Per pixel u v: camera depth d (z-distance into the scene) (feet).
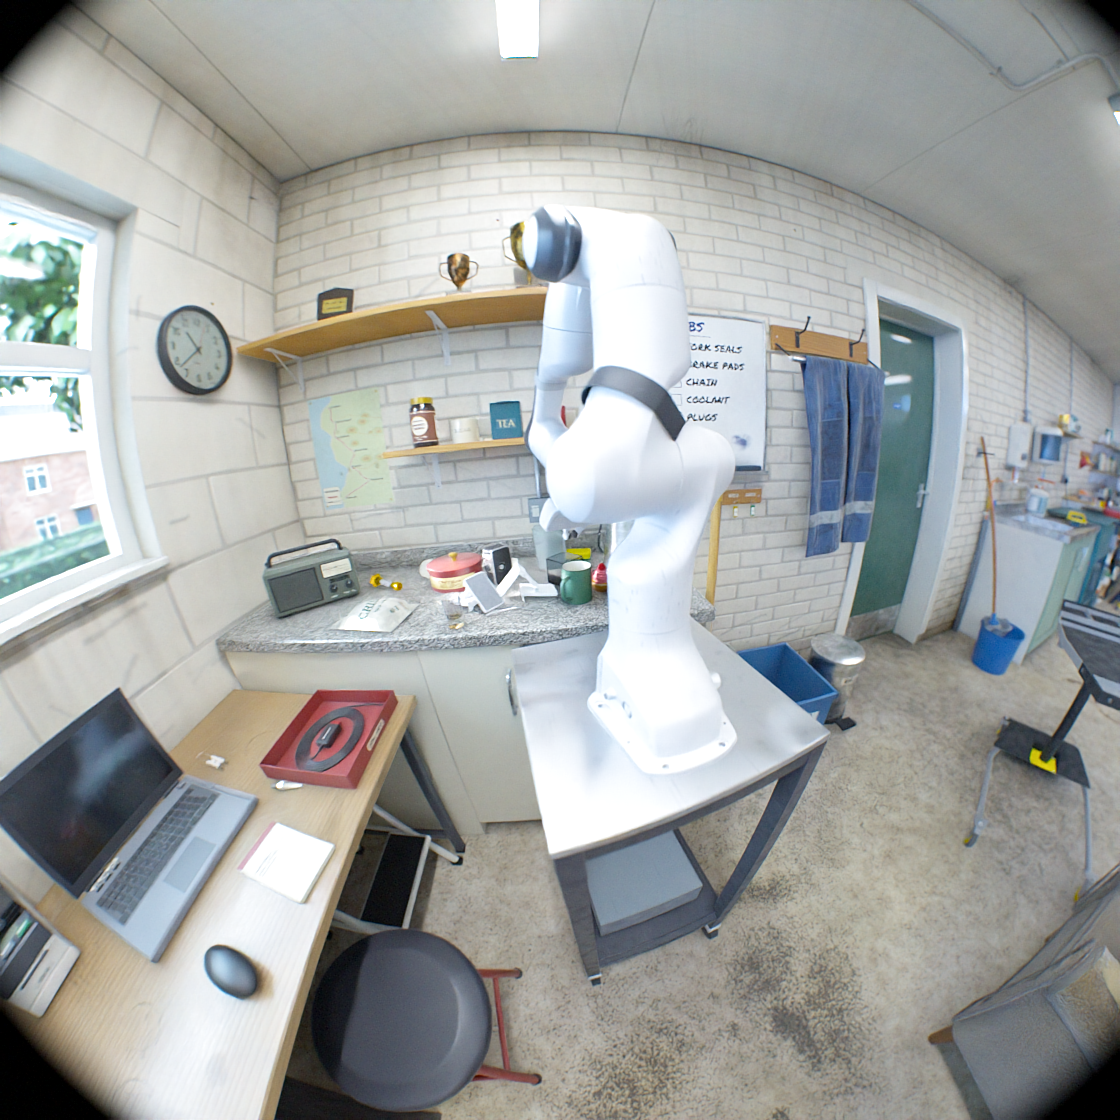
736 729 1.295
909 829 2.403
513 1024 1.368
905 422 4.764
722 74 1.671
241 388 2.615
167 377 1.702
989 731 3.098
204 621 2.142
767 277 3.411
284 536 3.384
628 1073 0.962
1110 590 4.362
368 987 0.886
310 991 1.244
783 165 2.885
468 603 2.713
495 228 3.008
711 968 1.735
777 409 3.940
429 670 2.507
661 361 1.012
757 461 4.058
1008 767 2.431
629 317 0.987
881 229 3.213
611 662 1.413
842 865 2.338
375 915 1.788
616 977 1.774
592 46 1.479
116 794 0.783
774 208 3.114
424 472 3.727
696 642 1.964
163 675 1.623
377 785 1.664
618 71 1.780
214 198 1.563
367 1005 0.787
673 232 3.188
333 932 1.874
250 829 1.161
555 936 2.171
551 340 1.666
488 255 3.095
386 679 2.504
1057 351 4.031
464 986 1.010
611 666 1.402
